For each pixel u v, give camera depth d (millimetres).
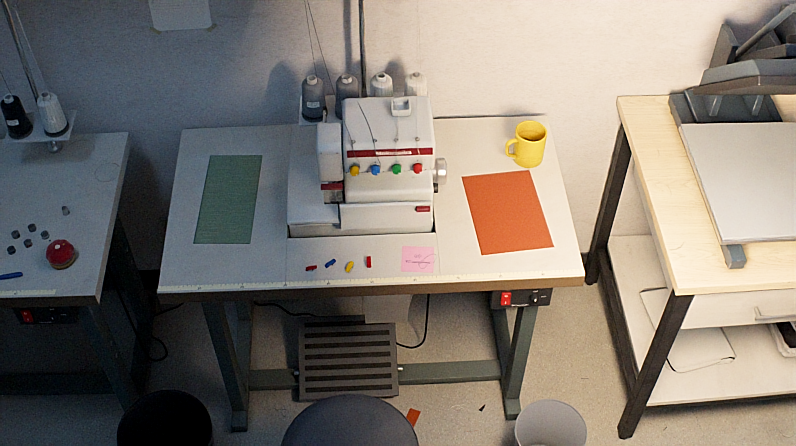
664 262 2300
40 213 2217
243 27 2229
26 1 2116
